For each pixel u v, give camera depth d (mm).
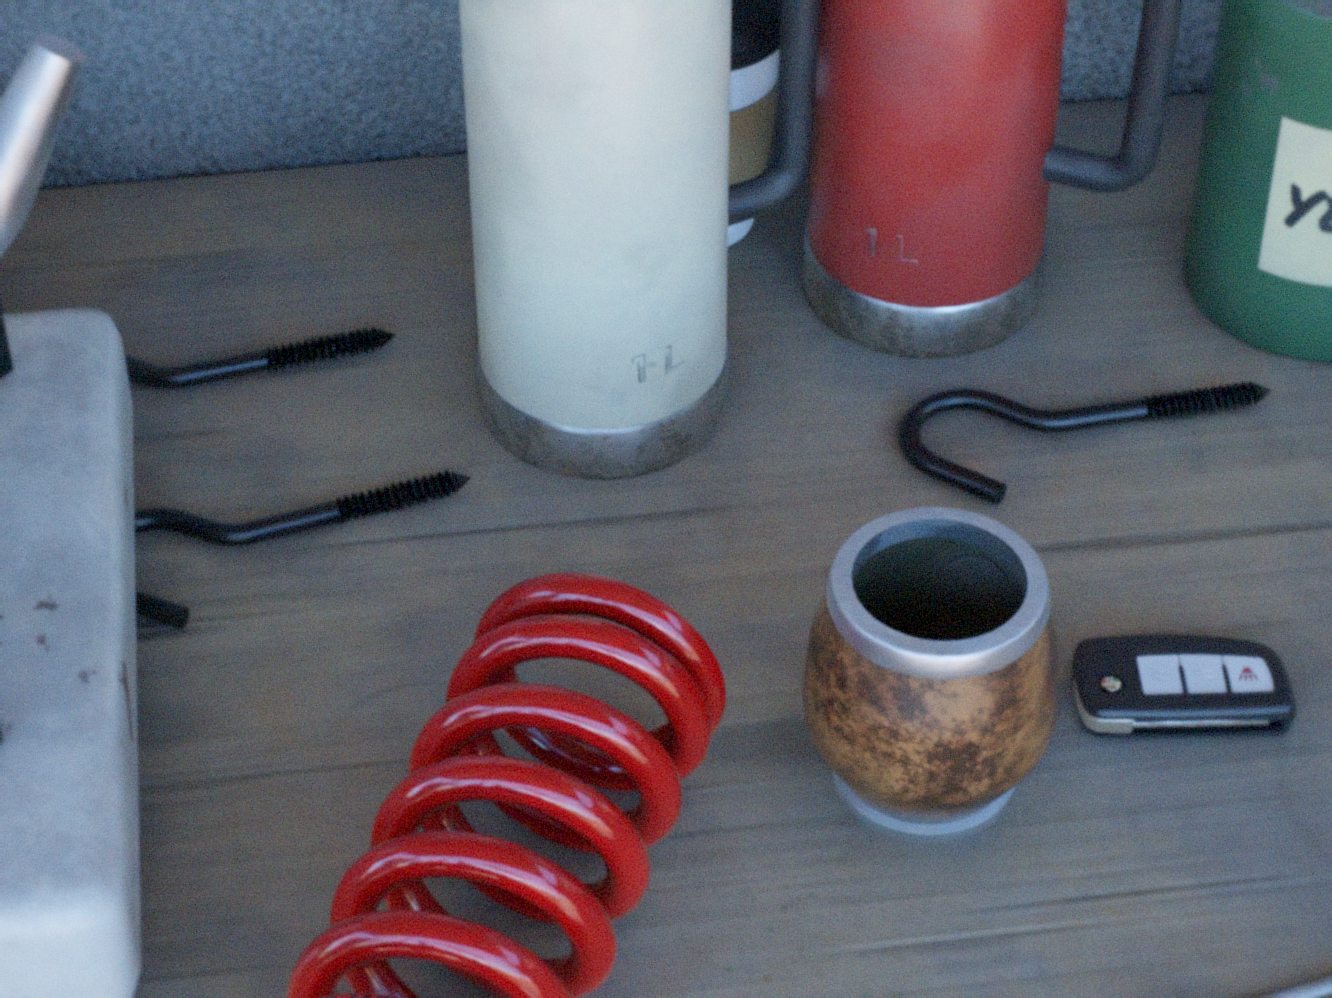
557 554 1065
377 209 1212
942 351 1140
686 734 940
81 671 927
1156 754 995
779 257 1188
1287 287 1121
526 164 1007
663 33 972
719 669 949
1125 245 1193
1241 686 999
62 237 1199
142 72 1197
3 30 1175
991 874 958
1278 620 1040
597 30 964
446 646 1032
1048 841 967
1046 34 1064
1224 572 1058
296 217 1208
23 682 923
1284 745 998
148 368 1127
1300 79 1063
